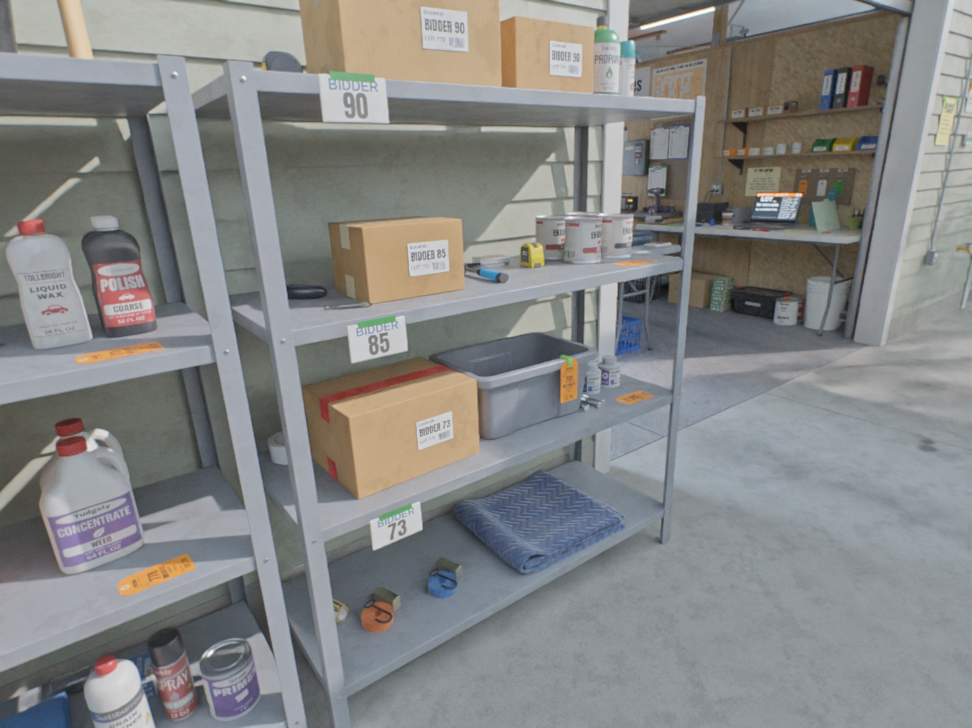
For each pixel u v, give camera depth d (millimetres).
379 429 1264
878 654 1519
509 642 1599
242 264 1404
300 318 1121
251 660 1253
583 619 1672
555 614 1694
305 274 1508
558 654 1554
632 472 2469
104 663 1092
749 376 3534
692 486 2345
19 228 917
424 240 1253
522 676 1490
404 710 1407
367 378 1439
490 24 1173
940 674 1454
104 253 979
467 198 1739
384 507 1250
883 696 1400
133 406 1342
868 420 2882
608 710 1388
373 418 1248
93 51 1148
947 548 1920
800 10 6692
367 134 1515
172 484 1369
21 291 933
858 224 4299
